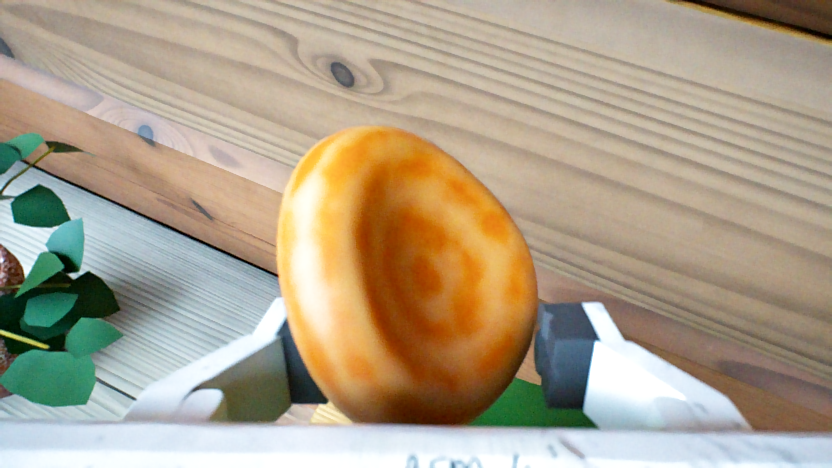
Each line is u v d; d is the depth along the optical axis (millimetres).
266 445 56
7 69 377
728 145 170
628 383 85
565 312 101
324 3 198
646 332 278
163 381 77
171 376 78
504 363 101
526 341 107
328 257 79
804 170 165
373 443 56
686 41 157
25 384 267
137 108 350
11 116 429
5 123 448
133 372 380
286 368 95
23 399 361
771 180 173
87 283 320
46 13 287
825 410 259
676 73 159
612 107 178
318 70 227
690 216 200
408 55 199
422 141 101
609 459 54
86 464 53
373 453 54
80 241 291
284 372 94
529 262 114
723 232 199
